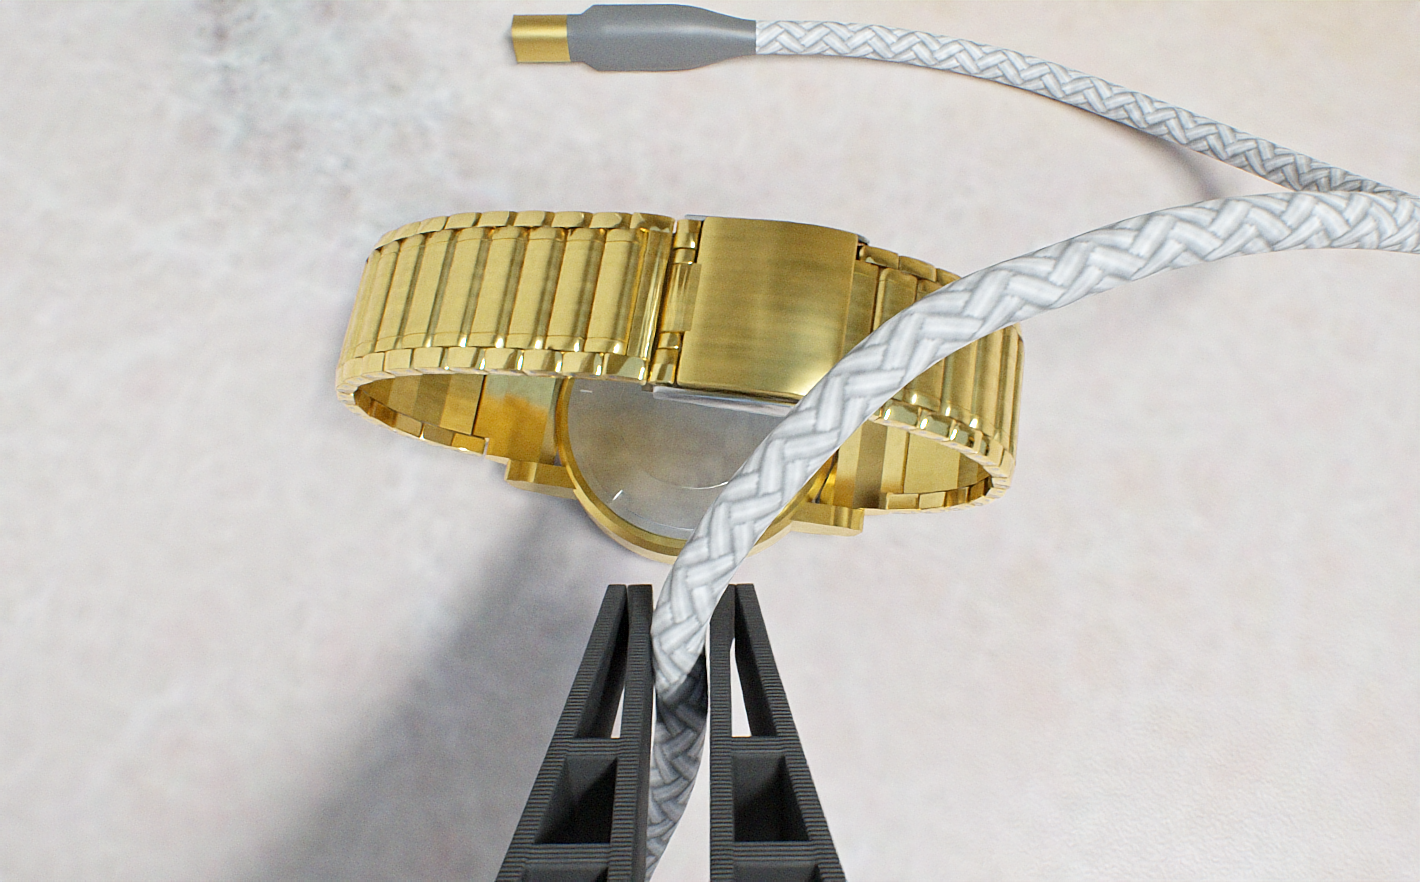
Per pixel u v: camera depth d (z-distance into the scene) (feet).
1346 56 0.595
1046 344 0.549
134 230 0.562
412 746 0.494
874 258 0.389
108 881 0.478
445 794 0.488
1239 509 0.527
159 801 0.487
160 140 0.576
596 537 0.520
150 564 0.515
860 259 0.388
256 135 0.577
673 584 0.317
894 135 0.580
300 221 0.564
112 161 0.572
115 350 0.544
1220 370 0.546
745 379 0.368
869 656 0.506
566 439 0.495
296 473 0.528
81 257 0.557
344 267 0.557
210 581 0.513
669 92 0.586
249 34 0.594
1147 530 0.523
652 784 0.364
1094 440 0.535
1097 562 0.519
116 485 0.525
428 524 0.521
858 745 0.495
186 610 0.510
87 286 0.553
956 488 0.465
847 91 0.587
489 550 0.518
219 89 0.584
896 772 0.492
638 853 0.280
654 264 0.385
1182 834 0.486
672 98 0.585
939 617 0.511
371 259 0.436
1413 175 0.576
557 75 0.588
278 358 0.543
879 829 0.486
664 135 0.579
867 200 0.570
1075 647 0.508
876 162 0.576
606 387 0.496
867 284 0.385
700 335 0.375
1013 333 0.418
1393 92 0.590
